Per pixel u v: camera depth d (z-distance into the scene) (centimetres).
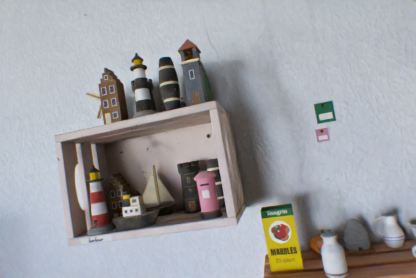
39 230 61.4
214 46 54.8
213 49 54.8
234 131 53.4
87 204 50.1
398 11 48.4
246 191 52.6
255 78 53.0
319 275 39.1
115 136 50.7
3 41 65.1
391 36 48.5
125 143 57.3
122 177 55.7
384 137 48.1
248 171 52.6
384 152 48.1
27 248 61.8
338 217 49.2
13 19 64.8
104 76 45.6
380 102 48.5
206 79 51.8
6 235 63.1
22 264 62.0
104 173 56.2
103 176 55.7
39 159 62.0
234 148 51.6
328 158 49.9
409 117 47.5
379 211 47.9
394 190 47.5
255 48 53.2
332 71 50.2
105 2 60.1
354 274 37.6
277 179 51.5
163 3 57.3
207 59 55.0
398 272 36.1
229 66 54.1
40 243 61.2
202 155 53.9
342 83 49.8
